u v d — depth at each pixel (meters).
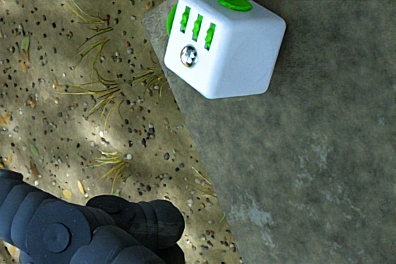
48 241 0.149
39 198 0.155
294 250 0.334
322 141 0.306
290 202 0.329
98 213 0.155
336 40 0.287
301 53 0.303
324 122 0.302
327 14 0.288
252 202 0.349
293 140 0.319
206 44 0.296
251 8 0.300
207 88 0.296
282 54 0.312
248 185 0.348
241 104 0.339
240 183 0.353
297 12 0.300
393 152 0.278
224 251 1.482
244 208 0.354
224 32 0.286
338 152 0.300
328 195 0.310
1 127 2.109
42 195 0.156
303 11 0.297
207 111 0.359
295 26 0.302
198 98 0.362
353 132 0.291
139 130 1.610
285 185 0.329
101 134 1.722
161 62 0.377
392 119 0.274
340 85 0.291
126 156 1.671
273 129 0.327
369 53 0.276
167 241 0.186
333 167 0.304
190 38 0.303
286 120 0.319
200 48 0.298
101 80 1.654
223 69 0.292
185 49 0.302
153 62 1.504
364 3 0.272
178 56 0.310
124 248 0.143
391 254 0.289
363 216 0.297
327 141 0.303
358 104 0.286
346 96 0.290
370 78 0.278
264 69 0.303
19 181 0.162
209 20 0.292
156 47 0.377
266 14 0.299
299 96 0.310
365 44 0.277
